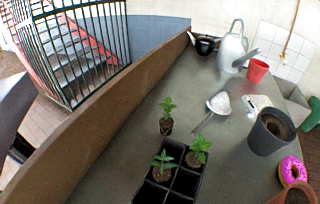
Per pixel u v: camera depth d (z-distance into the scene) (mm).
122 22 1687
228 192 224
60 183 182
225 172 259
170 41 512
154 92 475
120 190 233
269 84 543
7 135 188
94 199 213
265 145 245
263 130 240
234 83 532
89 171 258
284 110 404
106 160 282
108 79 1818
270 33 1077
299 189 136
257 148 271
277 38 1063
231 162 276
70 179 206
